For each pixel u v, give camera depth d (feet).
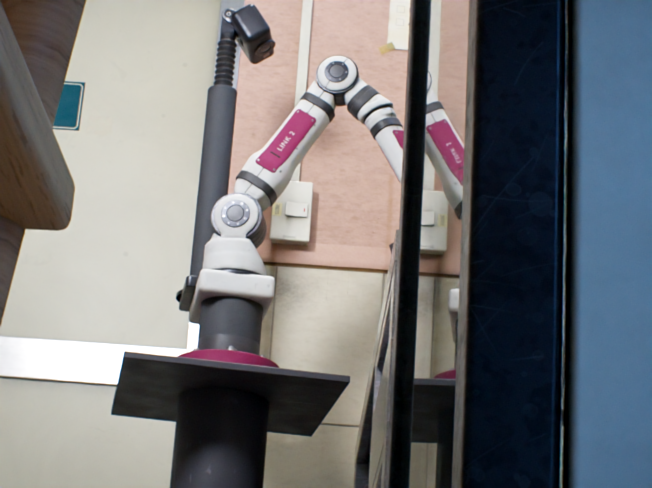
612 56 2.466
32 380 10.262
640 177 2.396
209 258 8.684
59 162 1.544
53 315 10.417
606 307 2.324
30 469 10.060
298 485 9.657
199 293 8.565
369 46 10.692
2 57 1.303
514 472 2.243
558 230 2.374
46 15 1.637
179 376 8.172
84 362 10.285
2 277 1.584
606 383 2.284
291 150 8.910
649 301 2.328
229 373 8.065
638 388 2.282
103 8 11.206
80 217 10.657
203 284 8.514
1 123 1.384
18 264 10.533
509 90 2.449
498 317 2.322
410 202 4.374
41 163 1.475
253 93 10.554
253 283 8.561
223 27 9.602
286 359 9.929
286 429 8.996
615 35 2.479
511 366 2.297
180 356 8.442
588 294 2.330
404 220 4.358
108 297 10.467
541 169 2.404
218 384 8.259
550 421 2.270
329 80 9.001
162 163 10.804
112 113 10.926
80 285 10.492
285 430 9.018
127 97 10.970
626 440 2.255
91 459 10.091
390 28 10.735
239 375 8.086
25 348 10.309
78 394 10.237
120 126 10.893
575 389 2.283
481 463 2.246
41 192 1.524
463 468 2.249
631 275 2.341
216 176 9.211
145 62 11.065
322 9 10.782
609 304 2.325
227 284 8.535
